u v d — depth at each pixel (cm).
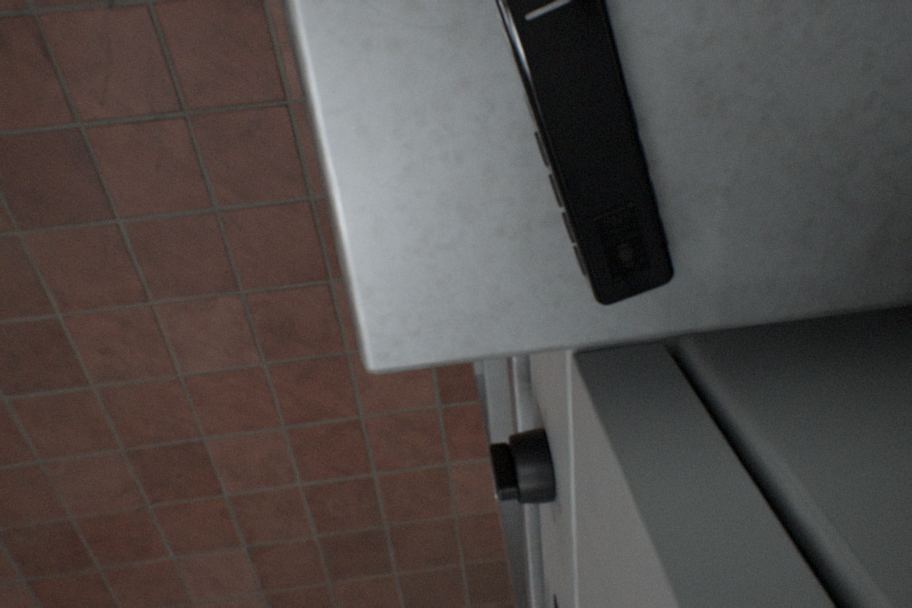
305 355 126.6
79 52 98.3
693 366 24.8
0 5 94.9
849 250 20.0
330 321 123.4
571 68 15.7
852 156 18.6
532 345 20.8
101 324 120.0
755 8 16.5
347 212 18.2
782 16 16.6
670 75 17.1
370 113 16.9
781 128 18.0
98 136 104.2
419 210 18.3
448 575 160.1
